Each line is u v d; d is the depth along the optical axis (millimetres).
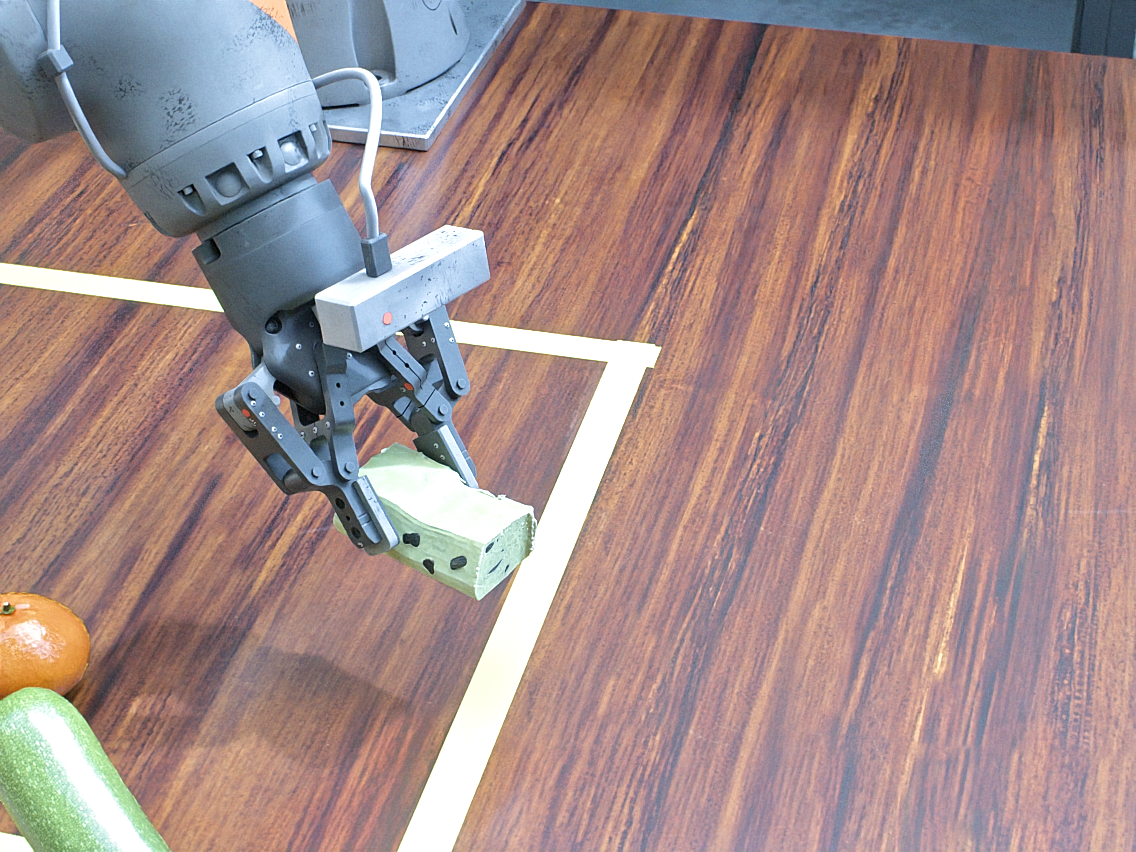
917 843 1024
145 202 1045
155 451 1291
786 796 1050
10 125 1032
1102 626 1153
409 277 1009
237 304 1051
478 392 1341
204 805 1047
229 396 1036
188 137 1017
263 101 1025
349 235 1060
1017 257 1473
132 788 1057
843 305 1423
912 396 1335
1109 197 1542
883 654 1136
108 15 995
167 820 1039
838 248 1485
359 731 1090
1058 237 1496
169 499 1252
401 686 1117
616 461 1280
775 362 1367
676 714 1099
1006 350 1377
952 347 1381
